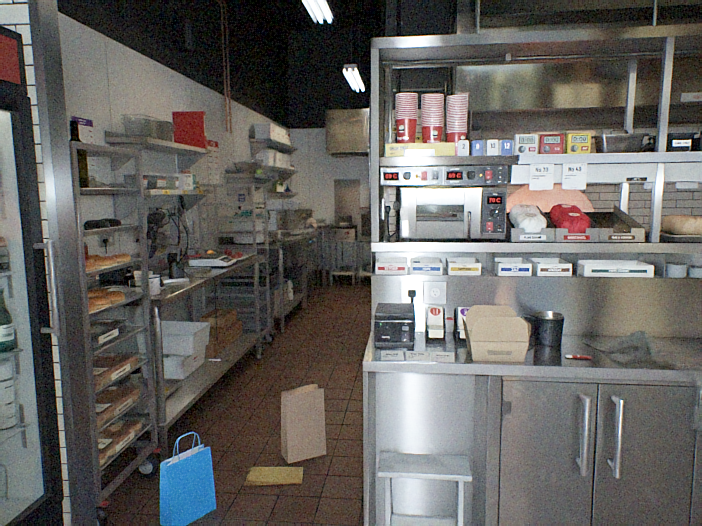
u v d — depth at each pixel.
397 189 4.672
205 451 2.427
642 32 1.804
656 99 3.438
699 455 1.609
